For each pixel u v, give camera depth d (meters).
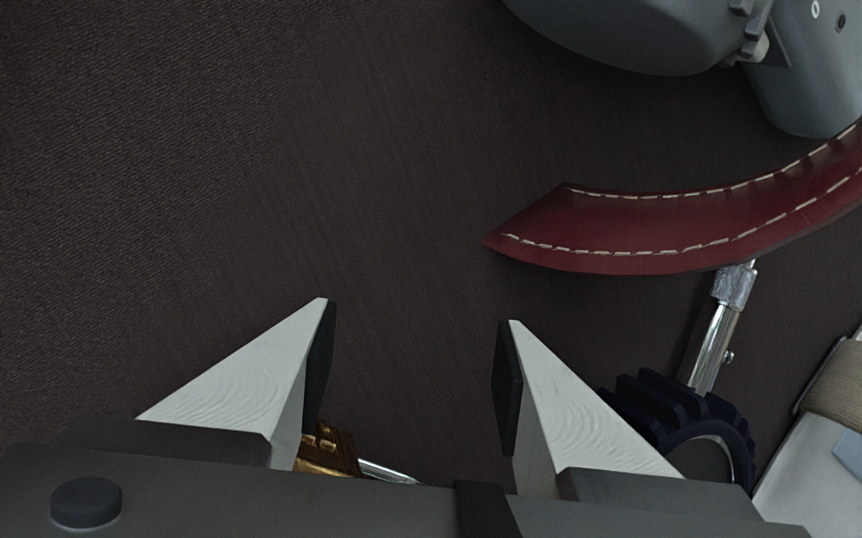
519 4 0.224
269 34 0.216
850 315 0.406
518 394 0.152
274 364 0.140
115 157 0.204
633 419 0.305
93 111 0.199
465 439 0.292
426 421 0.280
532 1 0.218
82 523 0.077
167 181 0.213
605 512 0.091
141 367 0.222
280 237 0.234
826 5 0.259
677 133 0.307
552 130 0.275
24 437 0.211
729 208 0.216
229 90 0.215
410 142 0.248
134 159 0.207
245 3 0.211
